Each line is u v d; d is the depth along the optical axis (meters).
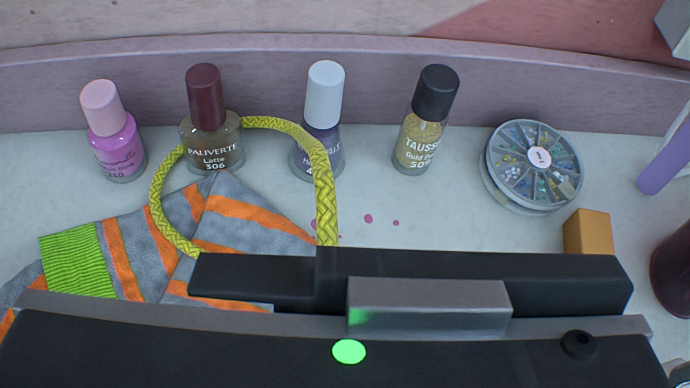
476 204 0.331
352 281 0.073
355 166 0.335
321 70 0.264
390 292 0.072
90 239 0.276
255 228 0.286
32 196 0.297
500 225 0.325
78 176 0.308
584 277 0.077
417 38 0.301
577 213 0.310
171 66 0.286
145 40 0.278
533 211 0.323
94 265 0.269
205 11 0.282
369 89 0.320
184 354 0.065
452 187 0.335
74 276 0.262
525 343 0.070
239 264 0.082
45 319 0.066
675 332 0.299
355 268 0.076
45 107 0.300
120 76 0.287
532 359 0.068
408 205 0.325
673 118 0.363
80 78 0.283
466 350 0.069
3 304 0.240
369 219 0.317
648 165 0.337
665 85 0.327
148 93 0.303
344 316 0.074
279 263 0.083
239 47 0.282
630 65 0.320
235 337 0.068
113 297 0.265
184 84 0.301
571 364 0.067
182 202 0.302
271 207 0.293
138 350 0.064
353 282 0.073
